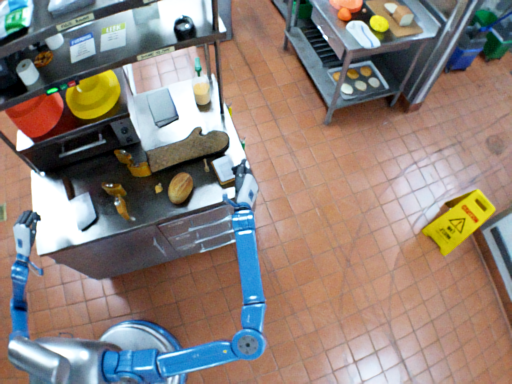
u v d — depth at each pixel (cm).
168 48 125.4
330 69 279.9
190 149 163.8
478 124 296.0
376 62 290.1
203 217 166.4
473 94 314.1
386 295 221.9
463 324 209.0
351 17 220.9
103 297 214.4
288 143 276.7
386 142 280.8
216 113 178.4
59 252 144.9
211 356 104.3
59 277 217.7
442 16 210.7
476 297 218.5
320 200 254.9
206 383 191.4
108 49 122.9
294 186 259.5
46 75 117.0
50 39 118.8
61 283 215.8
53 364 79.0
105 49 122.9
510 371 185.8
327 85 274.1
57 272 219.3
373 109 296.5
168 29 128.3
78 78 118.5
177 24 124.2
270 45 328.0
